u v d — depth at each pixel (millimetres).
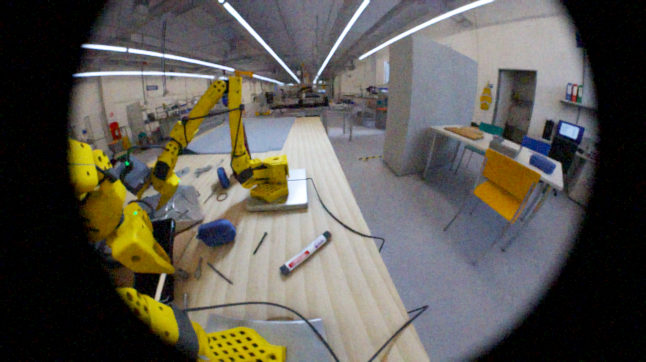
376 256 158
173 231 116
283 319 72
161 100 4713
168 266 54
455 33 2674
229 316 57
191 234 144
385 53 6891
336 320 76
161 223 111
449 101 1502
